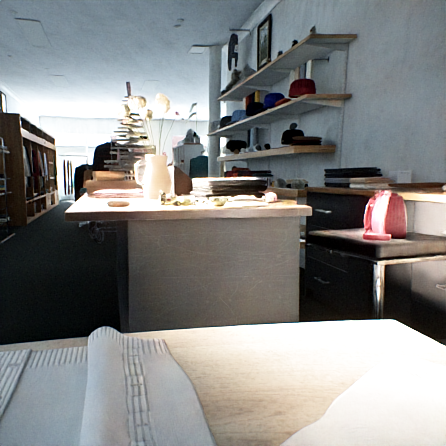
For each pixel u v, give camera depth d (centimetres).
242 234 152.5
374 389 56.0
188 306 151.9
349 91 374.3
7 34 676.3
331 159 402.1
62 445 45.3
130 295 148.0
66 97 1199.3
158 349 66.7
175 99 1217.1
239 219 151.7
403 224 155.8
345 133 379.6
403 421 49.7
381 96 333.6
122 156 316.5
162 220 147.1
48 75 937.4
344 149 381.1
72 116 1596.8
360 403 52.7
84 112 1487.1
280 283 156.9
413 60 303.0
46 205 1101.3
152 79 960.2
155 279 148.9
